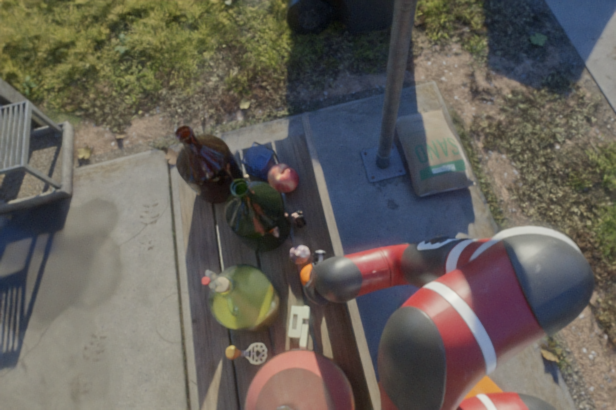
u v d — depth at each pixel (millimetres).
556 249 395
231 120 2078
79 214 1946
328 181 1883
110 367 1656
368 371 917
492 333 363
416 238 1738
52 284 1821
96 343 1699
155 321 1711
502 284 382
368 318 1631
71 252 1873
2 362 1707
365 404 981
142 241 1859
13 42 2401
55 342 1718
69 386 1643
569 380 1483
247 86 2142
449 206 1779
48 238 1909
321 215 1180
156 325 1704
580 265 387
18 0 2573
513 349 375
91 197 1976
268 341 1059
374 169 1876
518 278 381
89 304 1768
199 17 2366
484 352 361
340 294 754
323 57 2163
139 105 2168
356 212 1811
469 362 360
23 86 2300
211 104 2120
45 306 1784
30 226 1944
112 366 1657
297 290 1104
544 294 373
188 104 2128
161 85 2203
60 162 2037
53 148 2075
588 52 2016
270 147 1287
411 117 1878
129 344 1684
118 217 1919
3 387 1667
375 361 1567
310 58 2176
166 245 1840
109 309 1750
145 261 1820
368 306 1649
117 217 1920
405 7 1027
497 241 448
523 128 1889
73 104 2214
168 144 2059
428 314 374
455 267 529
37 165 2044
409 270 684
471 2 2214
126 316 1731
